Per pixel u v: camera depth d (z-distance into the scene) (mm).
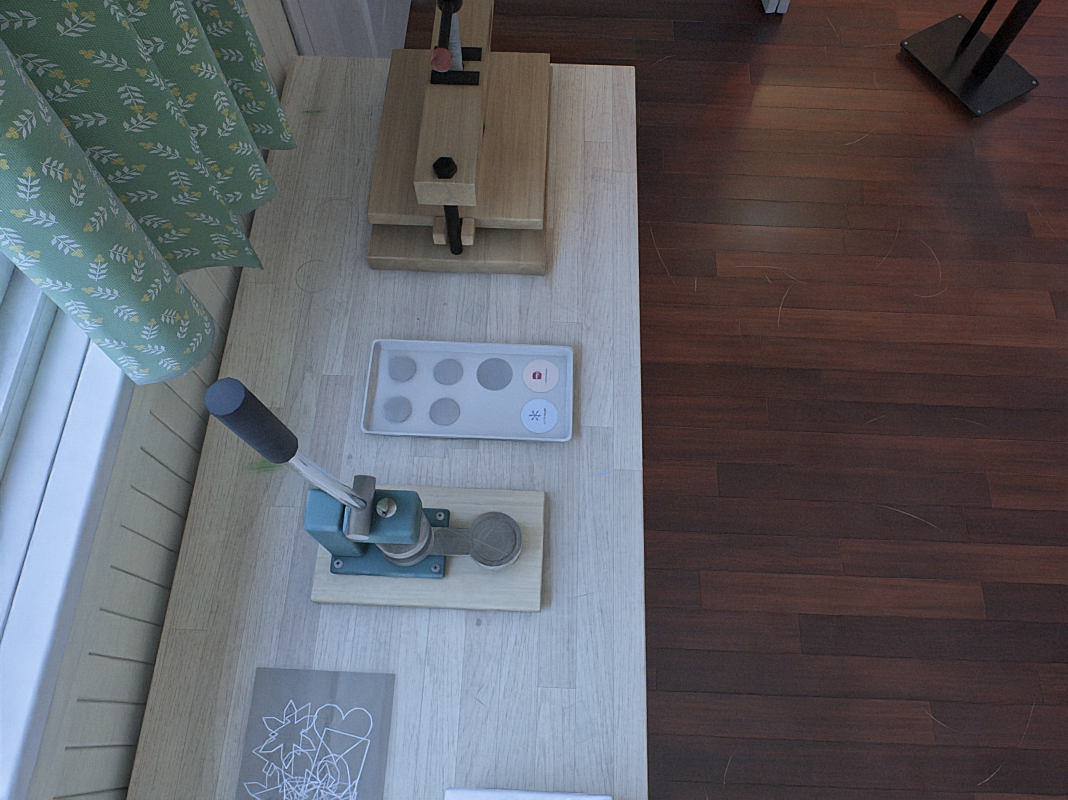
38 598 632
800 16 2300
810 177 2058
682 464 1734
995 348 1854
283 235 1066
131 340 642
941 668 1560
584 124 1147
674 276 1932
